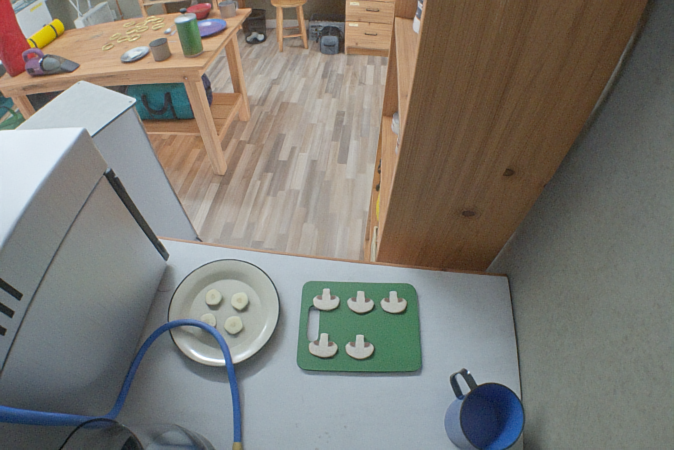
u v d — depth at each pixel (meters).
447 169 0.458
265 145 2.137
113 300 0.428
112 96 1.012
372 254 1.068
